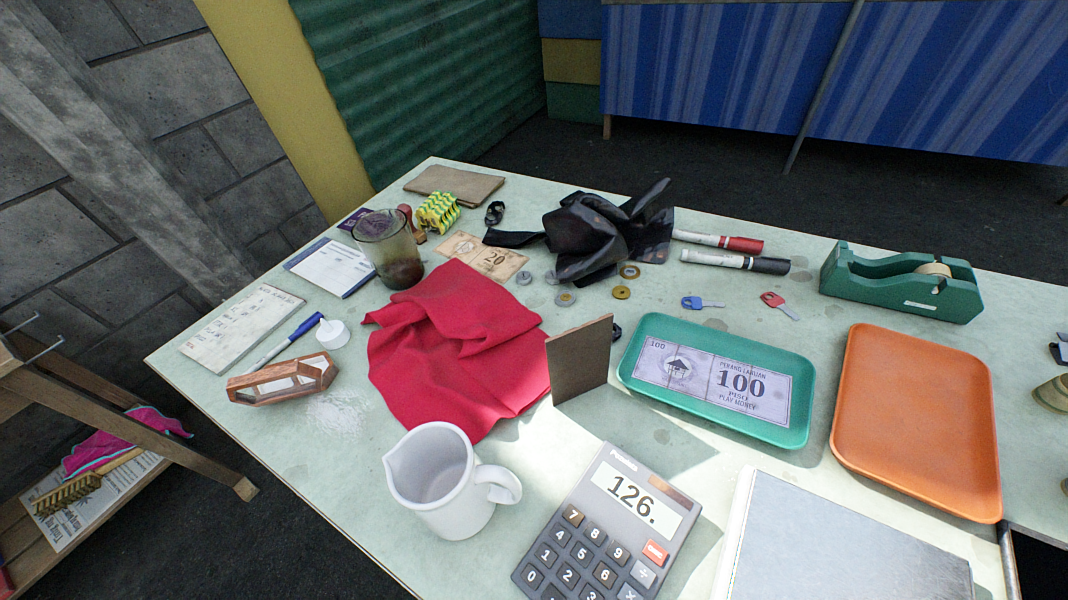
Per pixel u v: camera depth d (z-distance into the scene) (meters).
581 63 2.469
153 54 1.077
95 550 1.160
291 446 0.428
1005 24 1.402
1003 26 1.407
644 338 0.466
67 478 1.022
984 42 1.455
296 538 1.119
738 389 0.409
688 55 1.967
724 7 1.768
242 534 1.144
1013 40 1.417
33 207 0.988
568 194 0.704
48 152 0.866
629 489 0.341
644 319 0.473
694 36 1.900
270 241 1.515
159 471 1.074
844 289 0.465
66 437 1.197
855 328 0.431
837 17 1.606
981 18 1.420
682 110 2.161
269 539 1.126
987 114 1.577
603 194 0.691
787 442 0.364
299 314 0.570
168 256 1.094
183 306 1.340
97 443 1.137
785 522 0.302
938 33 1.497
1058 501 0.317
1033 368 0.393
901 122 1.727
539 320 0.500
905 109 1.692
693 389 0.415
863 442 0.360
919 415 0.371
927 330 0.435
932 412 0.371
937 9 1.458
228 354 0.522
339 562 1.065
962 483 0.329
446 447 0.356
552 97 2.753
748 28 1.775
